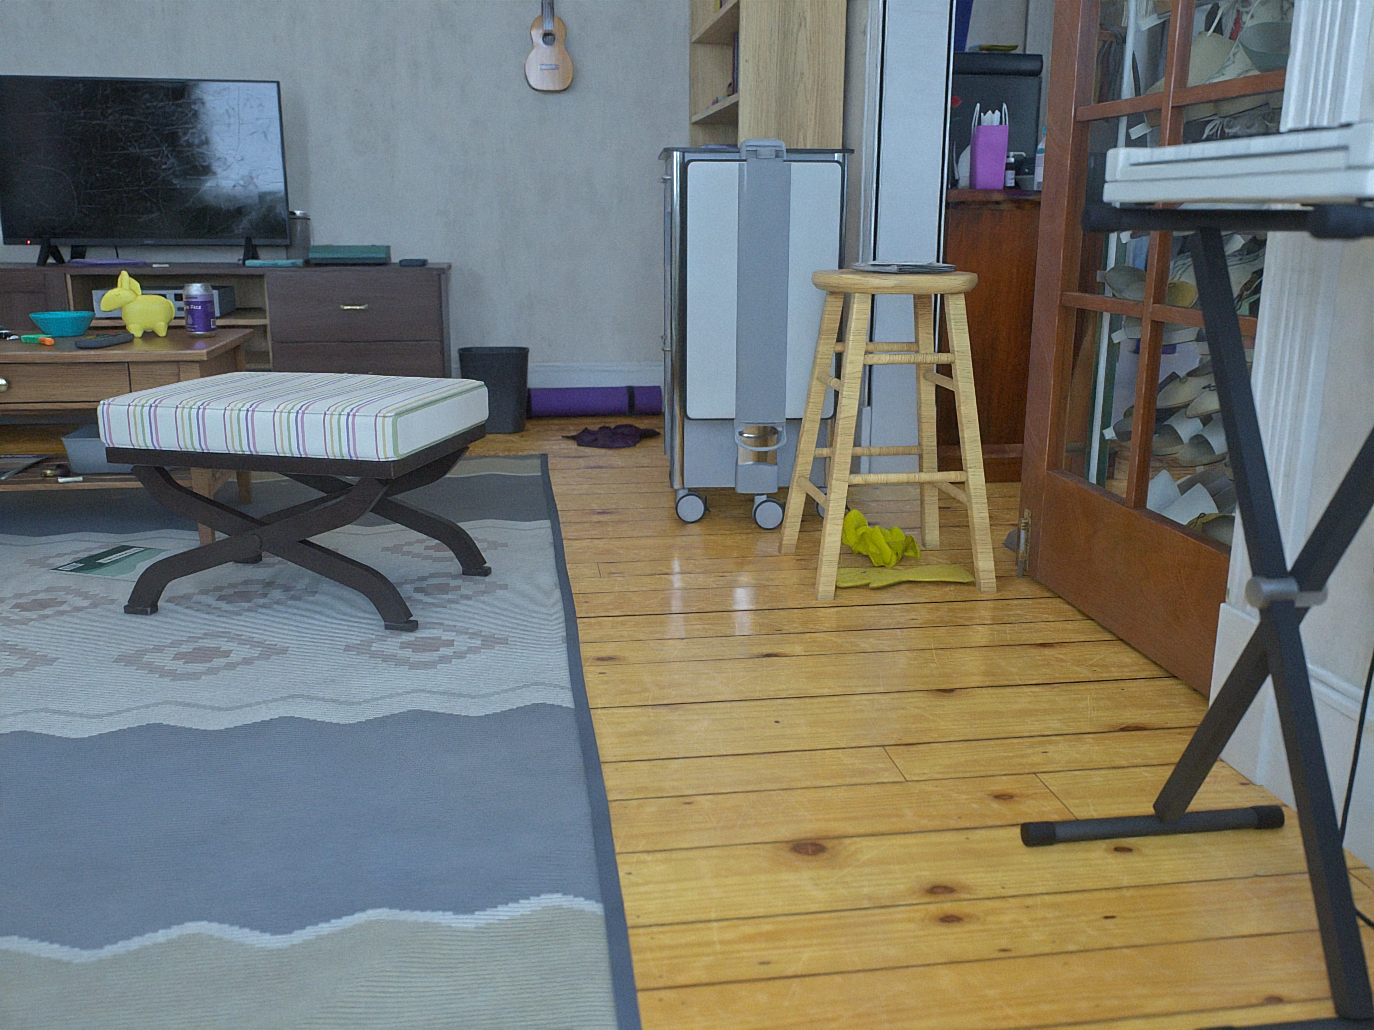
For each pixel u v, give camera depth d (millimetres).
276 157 3983
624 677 1961
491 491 3249
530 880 1342
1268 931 1272
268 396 2158
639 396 4461
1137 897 1335
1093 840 1456
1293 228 1301
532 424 4323
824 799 1555
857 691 1909
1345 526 1123
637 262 4480
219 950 1219
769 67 3394
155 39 4066
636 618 2249
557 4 4228
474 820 1486
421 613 2254
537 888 1330
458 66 4228
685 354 2746
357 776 1598
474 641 2107
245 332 2960
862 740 1731
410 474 2438
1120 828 1446
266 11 4096
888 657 2057
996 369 3361
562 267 4444
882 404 3343
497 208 4360
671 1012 1138
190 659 2016
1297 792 1149
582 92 4310
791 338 2748
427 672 1964
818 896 1333
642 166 4401
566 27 4250
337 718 1784
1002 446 3412
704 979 1187
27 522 2897
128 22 4041
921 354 2346
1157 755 1688
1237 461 1228
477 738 1717
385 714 1799
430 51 4203
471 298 4421
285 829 1462
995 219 3259
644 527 2905
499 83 4261
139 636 2122
